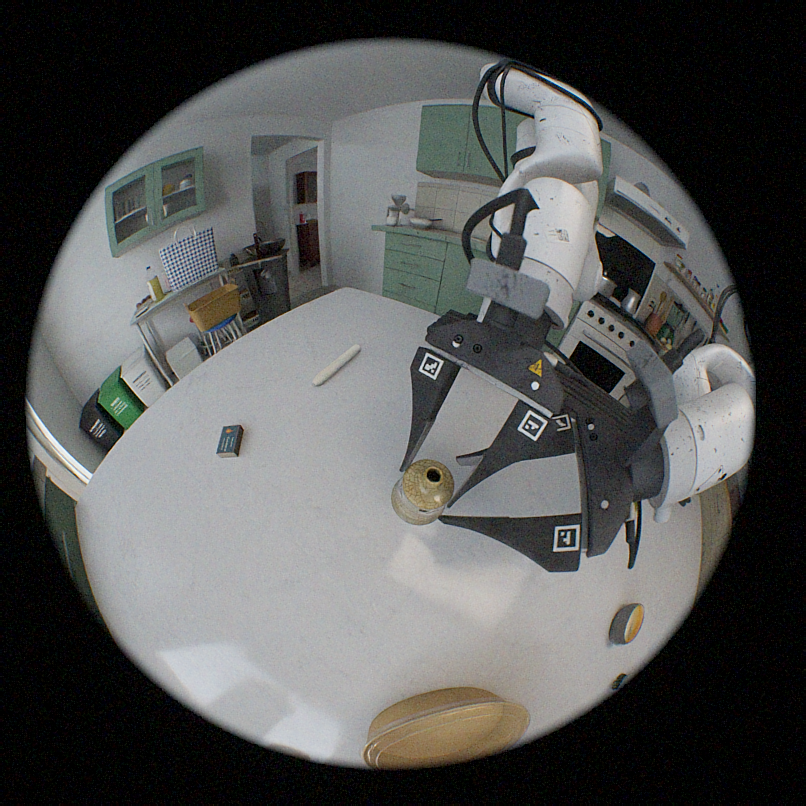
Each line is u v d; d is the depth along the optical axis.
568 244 0.092
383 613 0.167
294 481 0.266
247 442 0.296
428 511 0.211
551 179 0.075
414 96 0.474
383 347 0.476
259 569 0.182
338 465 0.288
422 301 1.512
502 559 0.209
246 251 1.055
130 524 0.145
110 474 0.177
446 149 0.762
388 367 0.431
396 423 0.343
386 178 1.348
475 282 0.080
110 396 0.668
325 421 0.335
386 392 0.385
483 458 0.174
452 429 0.341
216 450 0.278
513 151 0.558
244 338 0.487
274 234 2.624
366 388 0.389
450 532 0.236
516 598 0.170
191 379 0.377
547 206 0.087
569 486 0.273
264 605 0.152
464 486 0.187
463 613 0.165
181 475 0.236
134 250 0.526
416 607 0.173
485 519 0.151
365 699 0.079
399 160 1.151
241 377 0.389
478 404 0.382
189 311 0.869
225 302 1.036
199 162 0.397
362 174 1.400
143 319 0.703
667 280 0.464
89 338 0.442
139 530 0.148
